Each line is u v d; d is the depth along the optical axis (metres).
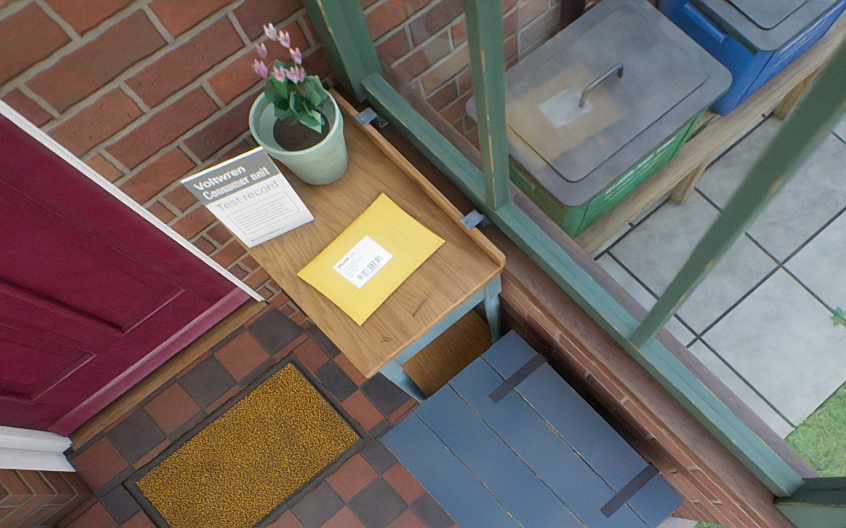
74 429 1.755
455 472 1.171
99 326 1.516
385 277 1.045
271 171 0.926
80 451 1.771
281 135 1.002
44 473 1.632
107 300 1.481
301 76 0.862
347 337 1.038
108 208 1.268
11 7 0.698
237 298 1.825
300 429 1.796
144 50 0.843
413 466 1.172
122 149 0.940
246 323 1.860
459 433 1.187
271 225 1.041
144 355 1.753
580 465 1.178
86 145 0.894
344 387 1.823
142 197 1.039
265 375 1.837
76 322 1.463
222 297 1.794
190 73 0.919
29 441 1.631
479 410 1.197
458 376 1.211
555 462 1.178
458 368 1.633
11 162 1.054
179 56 0.885
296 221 1.064
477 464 1.175
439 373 1.629
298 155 0.962
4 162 1.046
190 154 1.037
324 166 1.027
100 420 1.790
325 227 1.080
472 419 1.193
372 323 1.044
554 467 1.176
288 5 0.943
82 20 0.760
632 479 1.174
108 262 1.391
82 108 0.847
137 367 1.762
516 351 1.223
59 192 1.162
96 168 0.935
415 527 1.742
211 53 0.917
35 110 0.806
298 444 1.788
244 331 1.855
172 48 0.869
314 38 1.026
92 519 1.731
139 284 1.514
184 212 1.132
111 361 1.671
